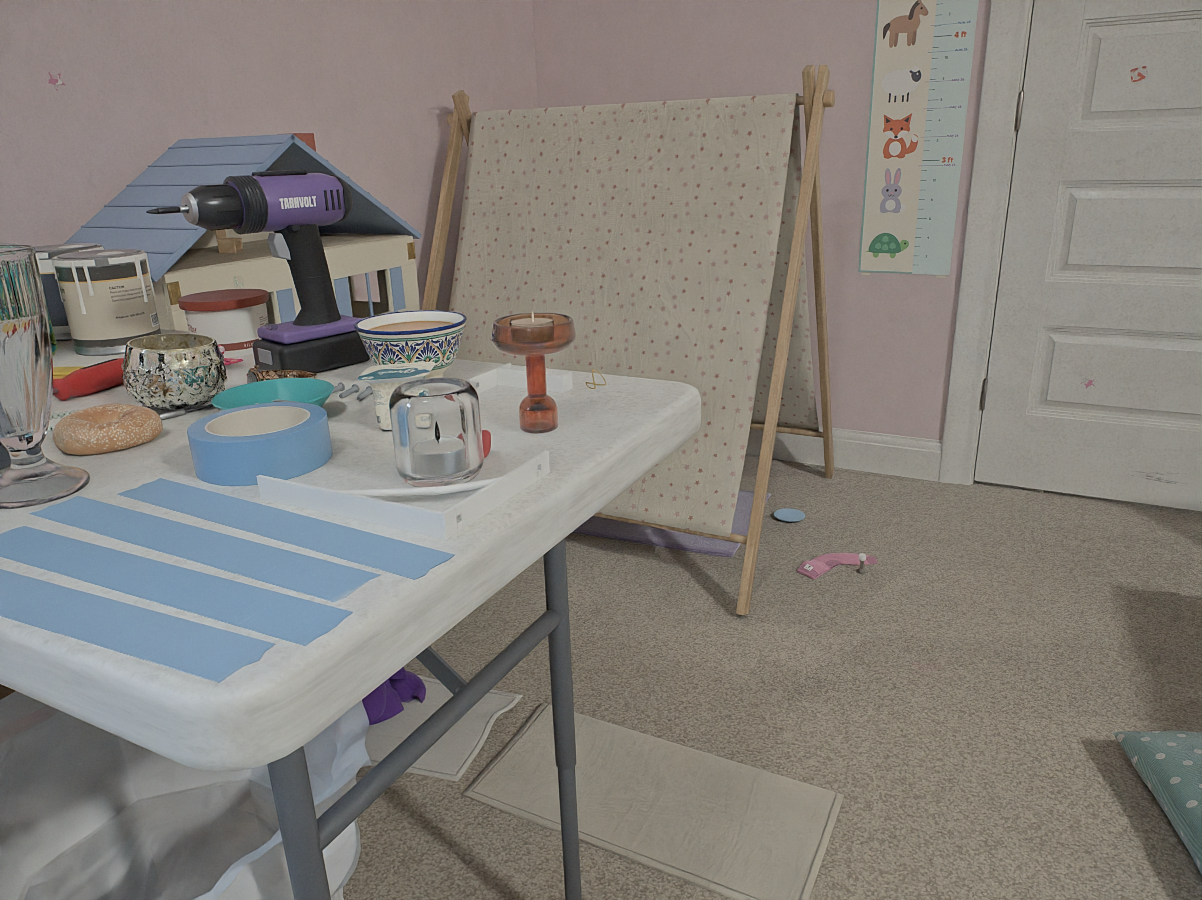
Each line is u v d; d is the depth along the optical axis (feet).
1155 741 4.340
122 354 3.620
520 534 1.899
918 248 7.795
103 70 5.022
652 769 4.591
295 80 6.259
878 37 7.412
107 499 2.065
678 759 4.643
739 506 7.819
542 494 2.015
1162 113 6.689
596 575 6.721
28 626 1.509
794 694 5.199
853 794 4.390
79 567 1.718
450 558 1.710
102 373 3.017
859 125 7.708
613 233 6.820
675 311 6.546
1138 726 4.824
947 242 7.667
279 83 6.138
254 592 1.597
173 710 1.308
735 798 4.371
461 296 7.454
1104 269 7.199
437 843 4.164
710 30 8.051
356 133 6.859
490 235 7.347
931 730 4.845
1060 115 6.980
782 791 4.389
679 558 6.954
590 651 5.710
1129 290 7.139
